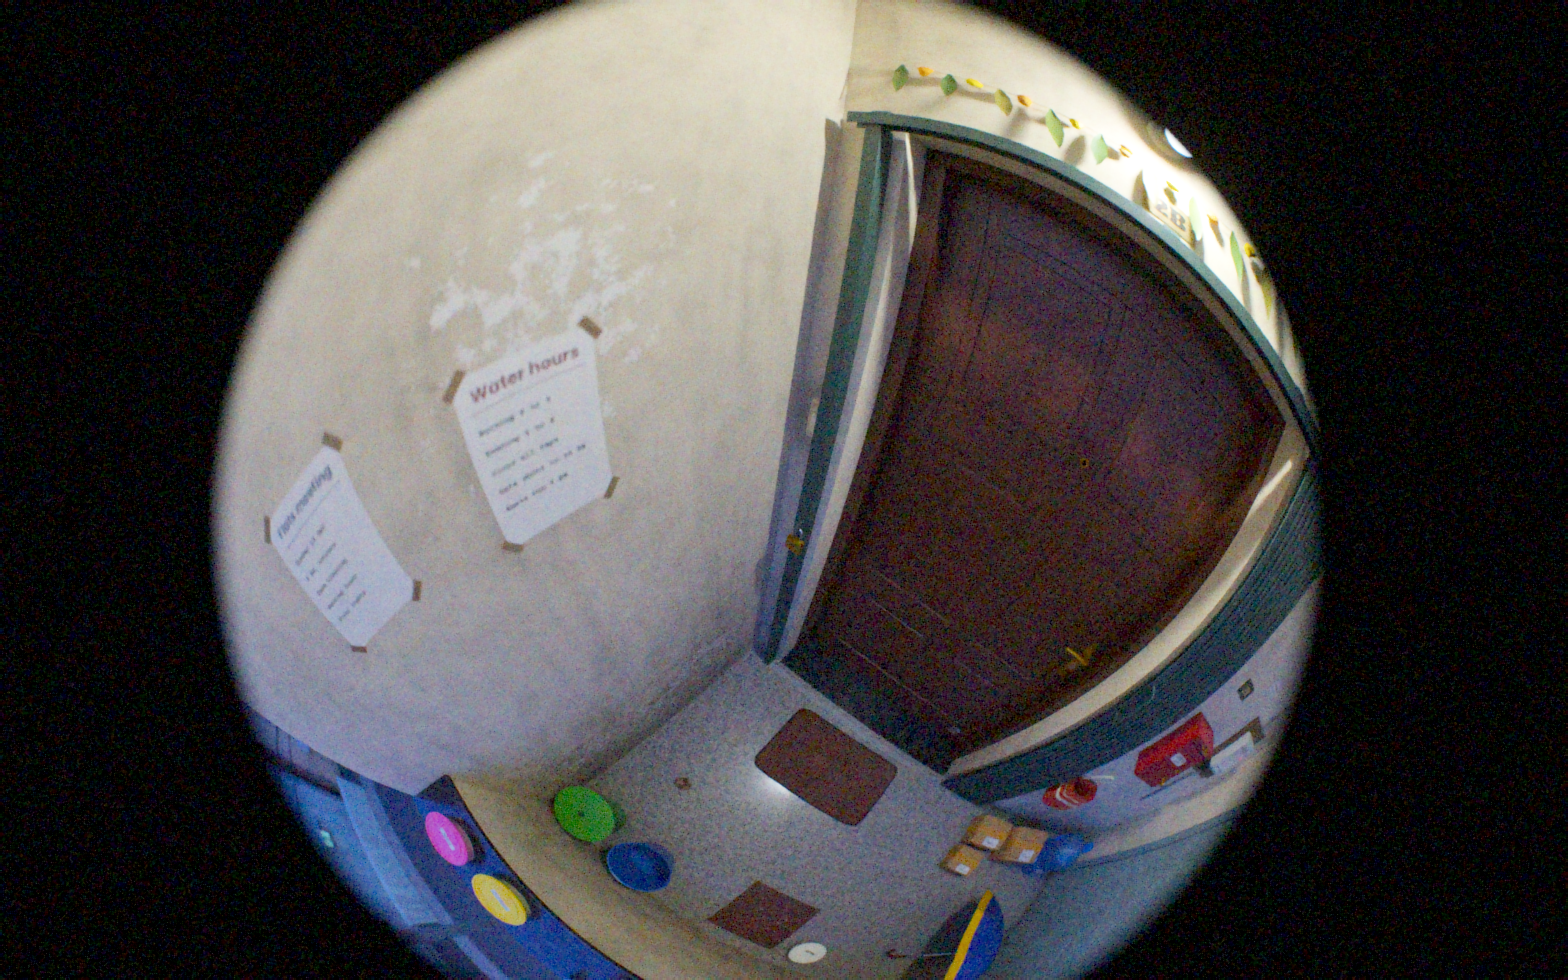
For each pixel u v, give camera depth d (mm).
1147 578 543
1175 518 423
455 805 391
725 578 1148
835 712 1630
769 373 757
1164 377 326
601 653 829
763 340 680
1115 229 189
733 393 709
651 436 610
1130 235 162
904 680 1520
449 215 124
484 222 175
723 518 946
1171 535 449
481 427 347
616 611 795
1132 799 431
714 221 416
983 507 900
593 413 489
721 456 798
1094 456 588
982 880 815
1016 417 712
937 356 778
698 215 389
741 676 1732
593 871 711
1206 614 260
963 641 1169
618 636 852
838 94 269
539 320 333
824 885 959
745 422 794
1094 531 659
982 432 799
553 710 770
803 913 823
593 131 166
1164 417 372
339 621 183
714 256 467
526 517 481
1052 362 570
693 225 398
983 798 1132
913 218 518
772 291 609
